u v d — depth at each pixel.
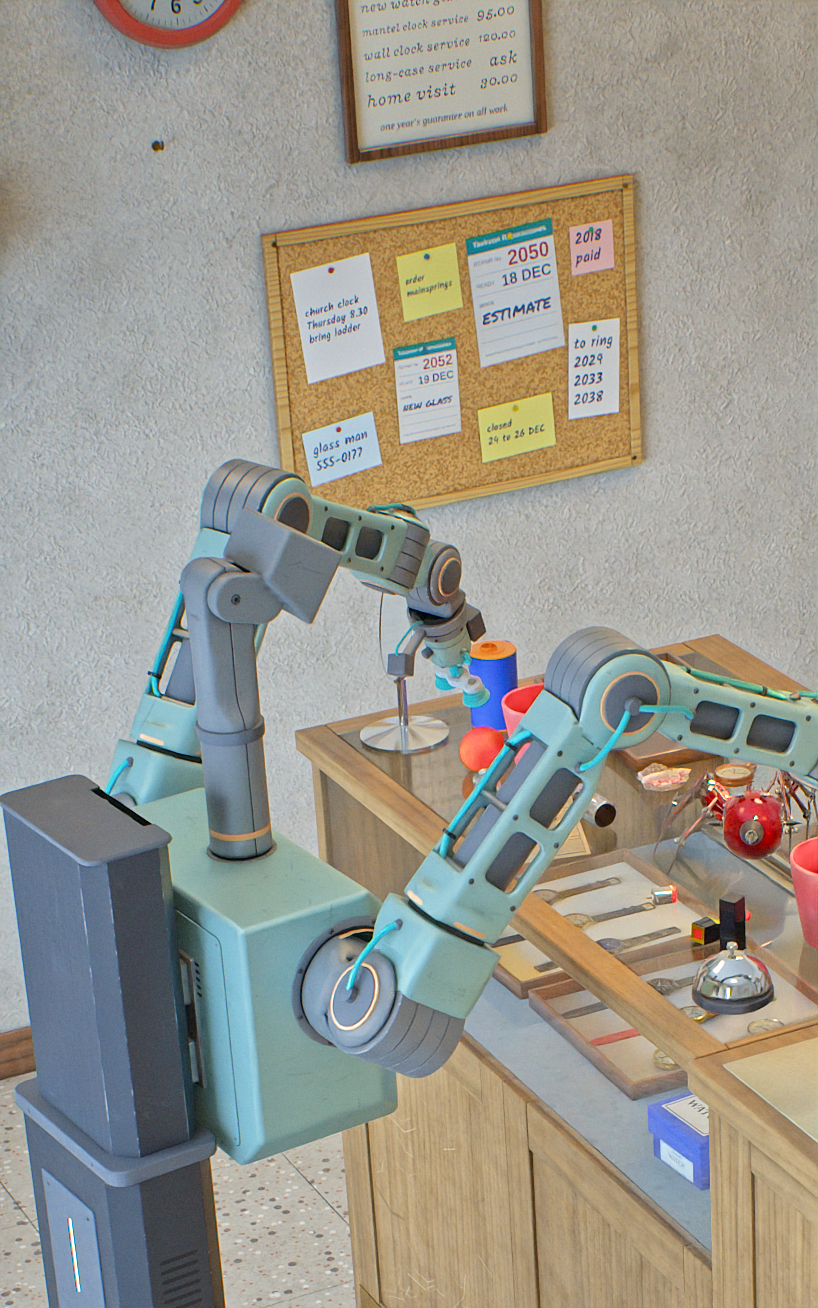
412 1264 4.337
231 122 4.921
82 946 3.154
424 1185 4.224
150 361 5.012
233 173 4.954
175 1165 3.249
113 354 4.980
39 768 5.195
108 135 4.843
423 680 5.448
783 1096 3.299
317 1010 3.173
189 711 3.469
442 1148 4.135
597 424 5.393
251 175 4.968
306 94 4.957
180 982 3.212
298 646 5.318
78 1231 3.336
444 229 5.133
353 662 5.375
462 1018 3.151
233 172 4.953
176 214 4.938
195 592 3.153
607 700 3.073
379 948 3.142
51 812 3.191
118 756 3.510
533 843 3.127
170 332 5.008
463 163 5.117
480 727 4.024
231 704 3.203
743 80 5.280
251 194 4.980
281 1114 3.237
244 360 5.081
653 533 5.538
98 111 4.822
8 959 5.303
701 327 5.424
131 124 4.853
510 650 4.118
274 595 3.168
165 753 3.478
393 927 3.115
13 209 4.823
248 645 3.191
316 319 5.095
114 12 4.733
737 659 4.330
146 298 4.969
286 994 3.188
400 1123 4.246
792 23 5.280
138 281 4.953
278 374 5.098
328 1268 4.832
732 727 3.175
